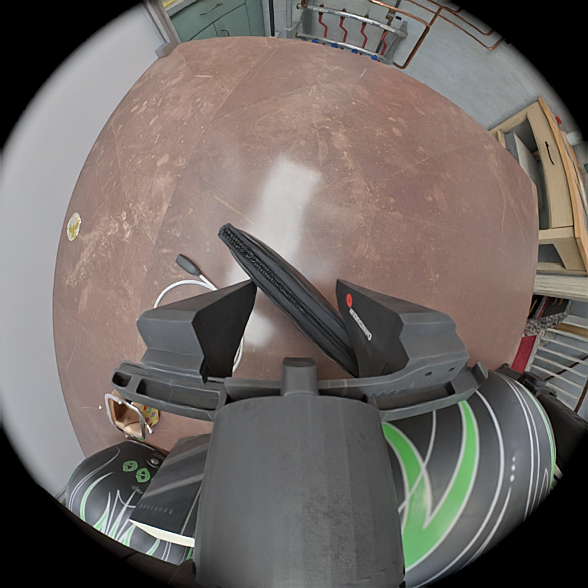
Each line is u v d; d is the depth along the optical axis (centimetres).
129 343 22.6
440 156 21.6
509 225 22.8
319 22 41.3
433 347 6.2
